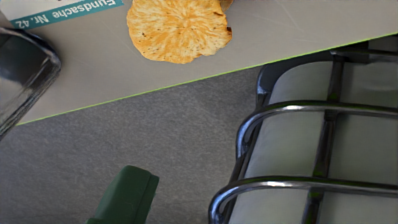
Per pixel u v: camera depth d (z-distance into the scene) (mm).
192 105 1779
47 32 453
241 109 1745
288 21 393
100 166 2167
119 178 163
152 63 455
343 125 948
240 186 840
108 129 1971
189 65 448
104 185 2271
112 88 489
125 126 1937
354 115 969
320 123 959
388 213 776
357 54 1089
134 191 158
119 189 157
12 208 2661
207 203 2204
